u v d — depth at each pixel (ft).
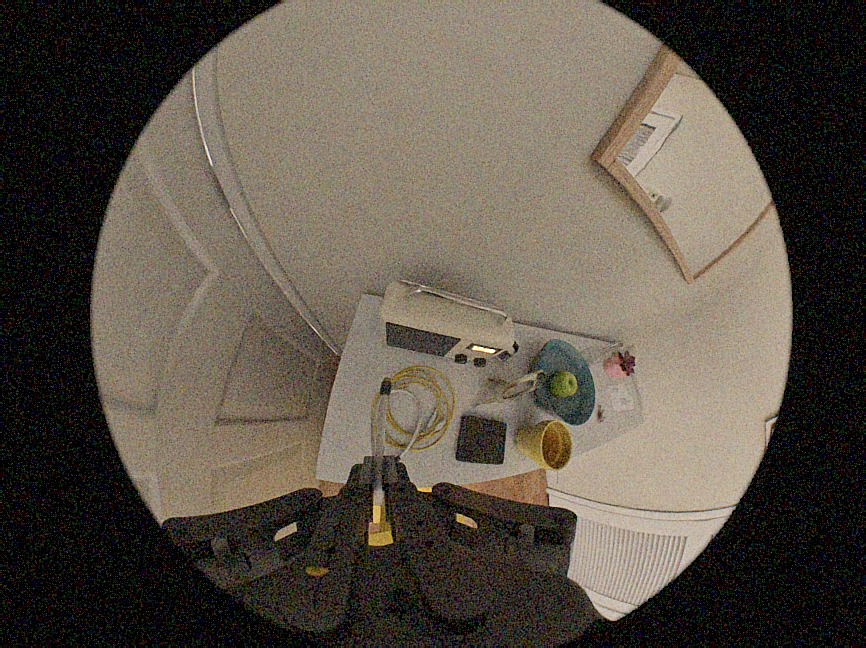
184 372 0.438
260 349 1.174
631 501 1.265
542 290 1.332
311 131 0.457
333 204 0.775
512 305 1.548
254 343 1.097
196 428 0.437
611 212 0.688
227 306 0.789
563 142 0.480
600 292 1.283
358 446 0.841
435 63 0.298
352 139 0.520
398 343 1.066
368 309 1.322
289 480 1.308
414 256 1.102
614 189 0.581
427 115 0.462
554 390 1.302
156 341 0.281
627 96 0.221
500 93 0.374
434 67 0.310
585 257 0.989
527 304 1.521
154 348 0.266
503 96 0.381
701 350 1.113
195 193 0.366
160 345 0.306
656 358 1.792
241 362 0.947
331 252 1.068
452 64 0.300
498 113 0.438
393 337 0.988
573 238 0.882
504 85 0.346
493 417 1.159
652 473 1.214
